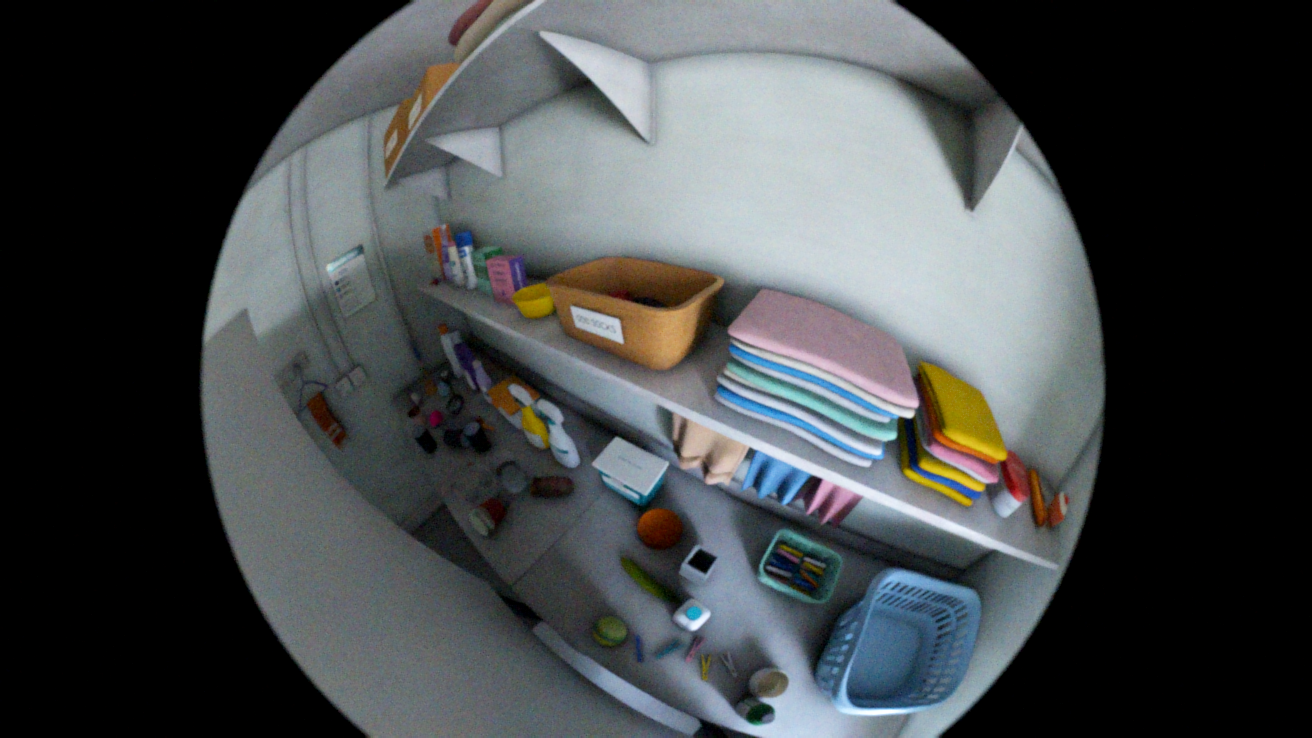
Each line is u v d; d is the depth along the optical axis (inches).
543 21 4.06
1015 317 6.35
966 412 8.11
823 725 8.21
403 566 10.03
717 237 17.81
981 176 3.75
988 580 8.50
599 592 23.27
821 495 19.79
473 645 9.24
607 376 17.15
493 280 25.31
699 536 28.24
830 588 19.25
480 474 33.53
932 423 9.06
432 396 45.78
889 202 9.82
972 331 9.53
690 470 34.13
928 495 9.09
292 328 18.95
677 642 19.20
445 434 35.56
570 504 31.22
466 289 31.84
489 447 37.26
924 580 13.03
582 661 32.14
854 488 10.76
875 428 9.92
